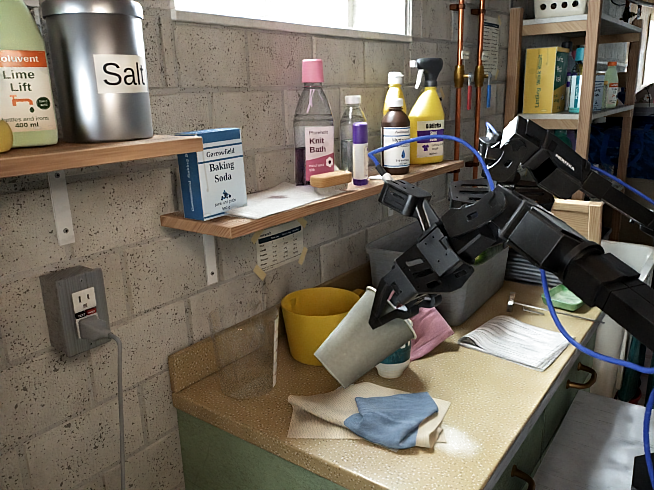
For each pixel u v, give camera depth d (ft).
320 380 3.381
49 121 2.107
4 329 2.504
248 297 3.757
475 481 2.480
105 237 2.844
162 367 3.245
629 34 8.477
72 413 2.825
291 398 3.015
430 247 2.036
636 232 9.580
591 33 6.320
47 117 2.099
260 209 3.063
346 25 5.187
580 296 1.571
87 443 2.923
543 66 6.914
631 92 8.691
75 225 2.706
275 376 3.295
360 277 4.750
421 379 3.356
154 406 3.241
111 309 2.929
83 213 2.731
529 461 3.362
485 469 2.555
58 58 2.179
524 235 1.651
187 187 2.920
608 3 10.860
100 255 2.851
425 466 2.588
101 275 2.650
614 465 3.242
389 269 4.206
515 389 3.215
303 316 3.431
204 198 2.880
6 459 2.591
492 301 4.525
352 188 3.719
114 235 2.884
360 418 2.883
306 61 3.529
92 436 2.942
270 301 3.946
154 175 3.030
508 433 2.813
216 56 3.263
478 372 3.417
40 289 2.611
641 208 2.530
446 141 5.890
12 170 1.805
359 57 4.410
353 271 4.655
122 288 2.966
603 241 6.355
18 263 2.516
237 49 3.385
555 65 6.836
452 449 2.703
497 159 2.593
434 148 4.778
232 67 3.372
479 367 3.477
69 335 2.560
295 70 3.836
